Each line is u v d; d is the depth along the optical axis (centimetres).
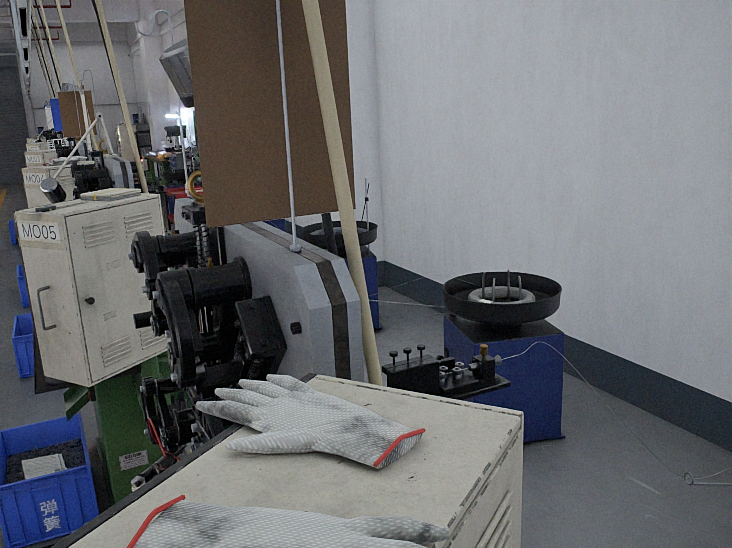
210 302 102.4
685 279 347.3
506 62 449.2
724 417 338.0
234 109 88.3
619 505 299.2
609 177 383.7
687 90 328.5
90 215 222.4
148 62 1485.3
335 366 84.8
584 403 399.3
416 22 541.5
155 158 1360.7
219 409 66.7
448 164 532.2
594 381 420.6
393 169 615.2
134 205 238.9
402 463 58.3
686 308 349.5
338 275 85.2
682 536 275.6
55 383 262.1
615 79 368.2
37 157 586.8
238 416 65.6
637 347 384.2
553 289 362.3
